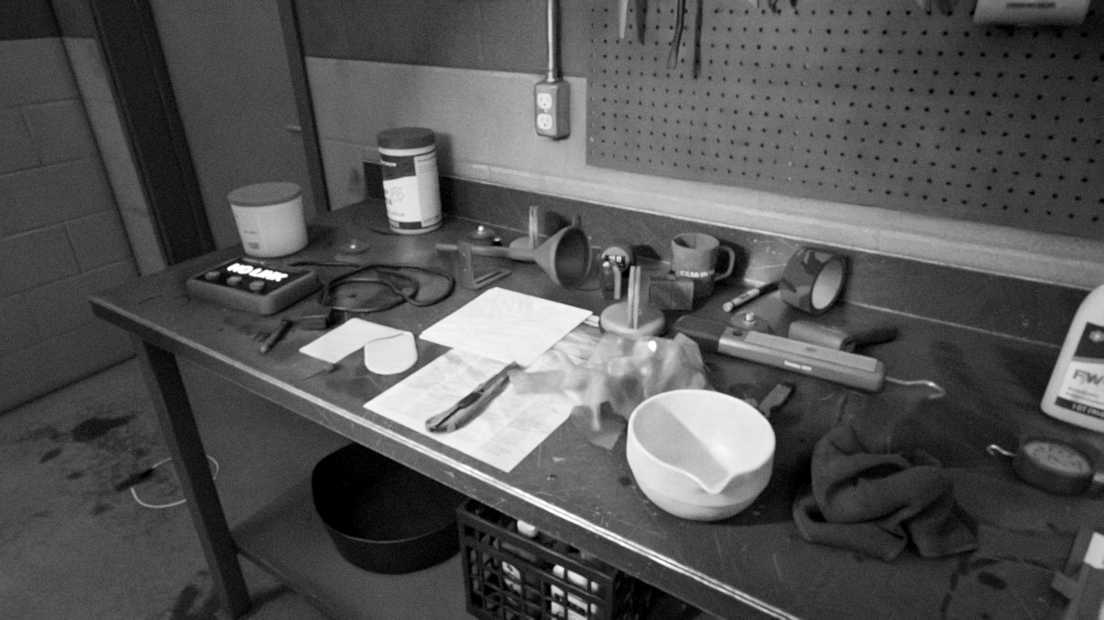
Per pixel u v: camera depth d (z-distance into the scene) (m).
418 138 1.427
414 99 1.560
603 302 1.193
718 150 1.178
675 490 0.665
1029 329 1.036
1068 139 0.908
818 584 0.644
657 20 1.150
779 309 1.155
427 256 1.403
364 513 1.659
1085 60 0.869
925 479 0.664
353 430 0.917
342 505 1.681
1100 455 0.804
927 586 0.640
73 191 2.485
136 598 1.725
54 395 2.569
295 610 1.680
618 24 1.127
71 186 2.476
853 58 1.010
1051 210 0.948
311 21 1.647
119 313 1.211
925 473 0.668
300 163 2.140
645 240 1.351
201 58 2.213
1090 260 0.968
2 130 2.273
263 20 1.974
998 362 0.990
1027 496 0.745
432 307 1.189
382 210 1.680
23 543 1.903
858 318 1.120
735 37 1.090
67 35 2.325
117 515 1.991
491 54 1.393
